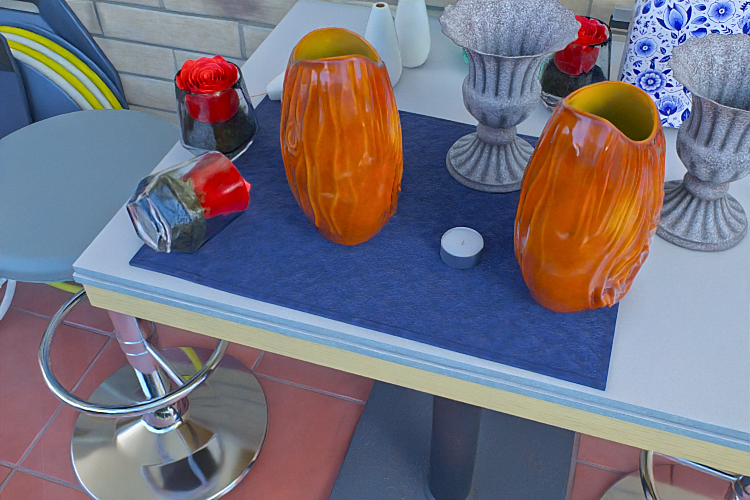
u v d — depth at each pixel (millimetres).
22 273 905
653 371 591
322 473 1380
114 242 708
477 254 661
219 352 1216
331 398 1497
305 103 585
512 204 731
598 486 1352
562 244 546
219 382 1493
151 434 1384
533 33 699
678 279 661
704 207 684
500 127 717
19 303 1694
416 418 1439
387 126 599
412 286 656
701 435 566
